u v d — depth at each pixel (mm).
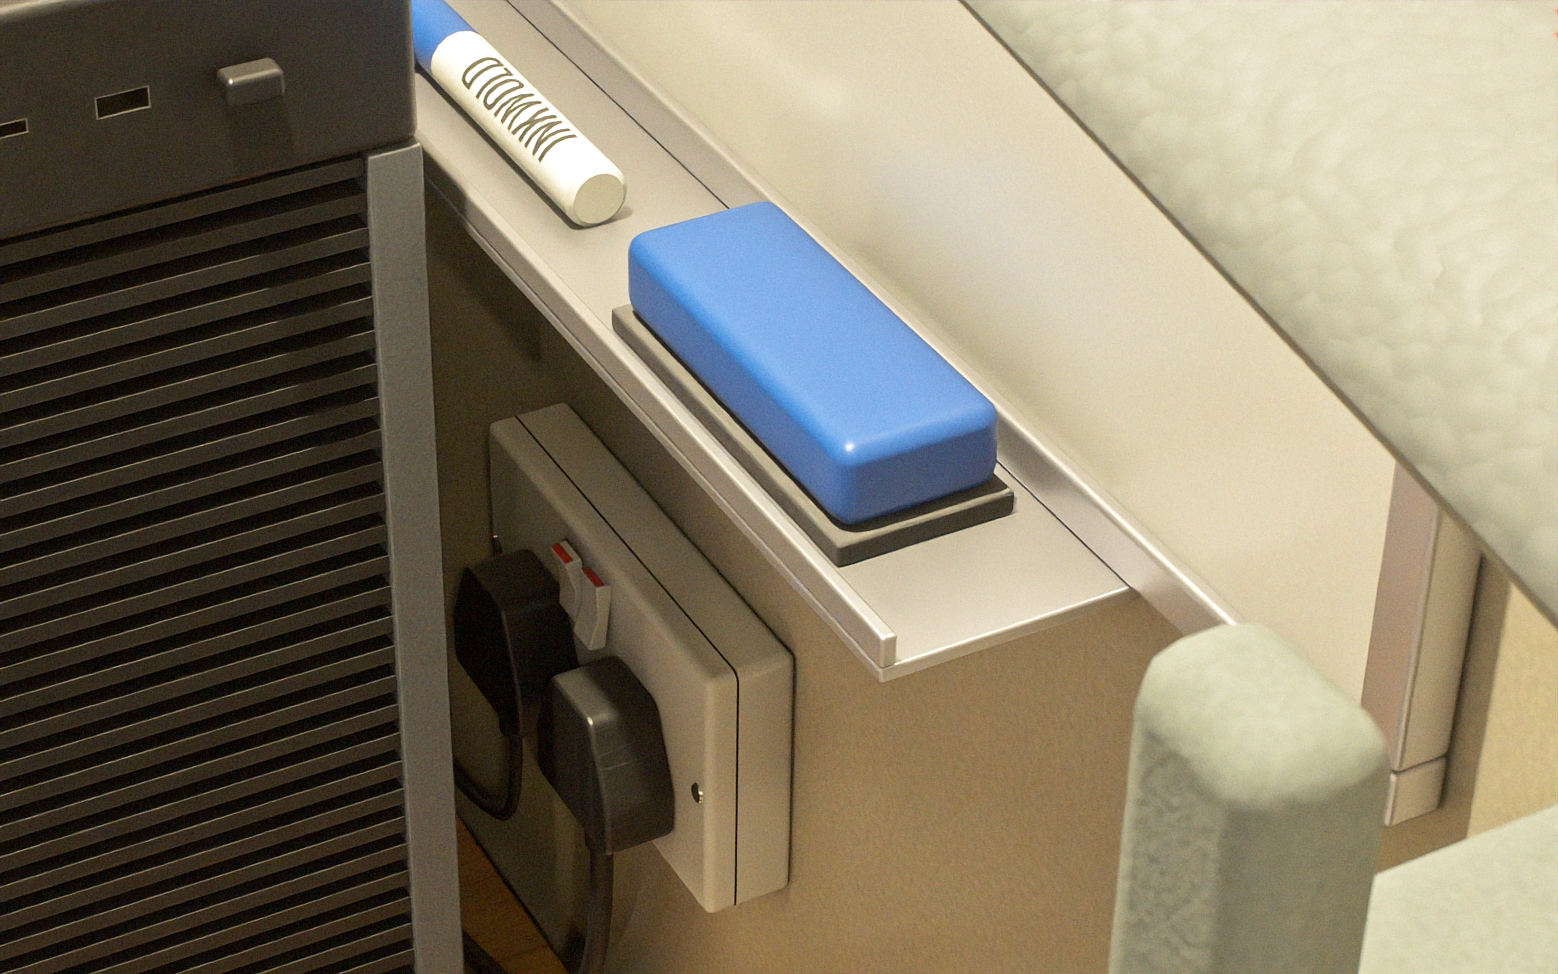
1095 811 768
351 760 898
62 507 819
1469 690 618
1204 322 650
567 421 1003
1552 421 256
